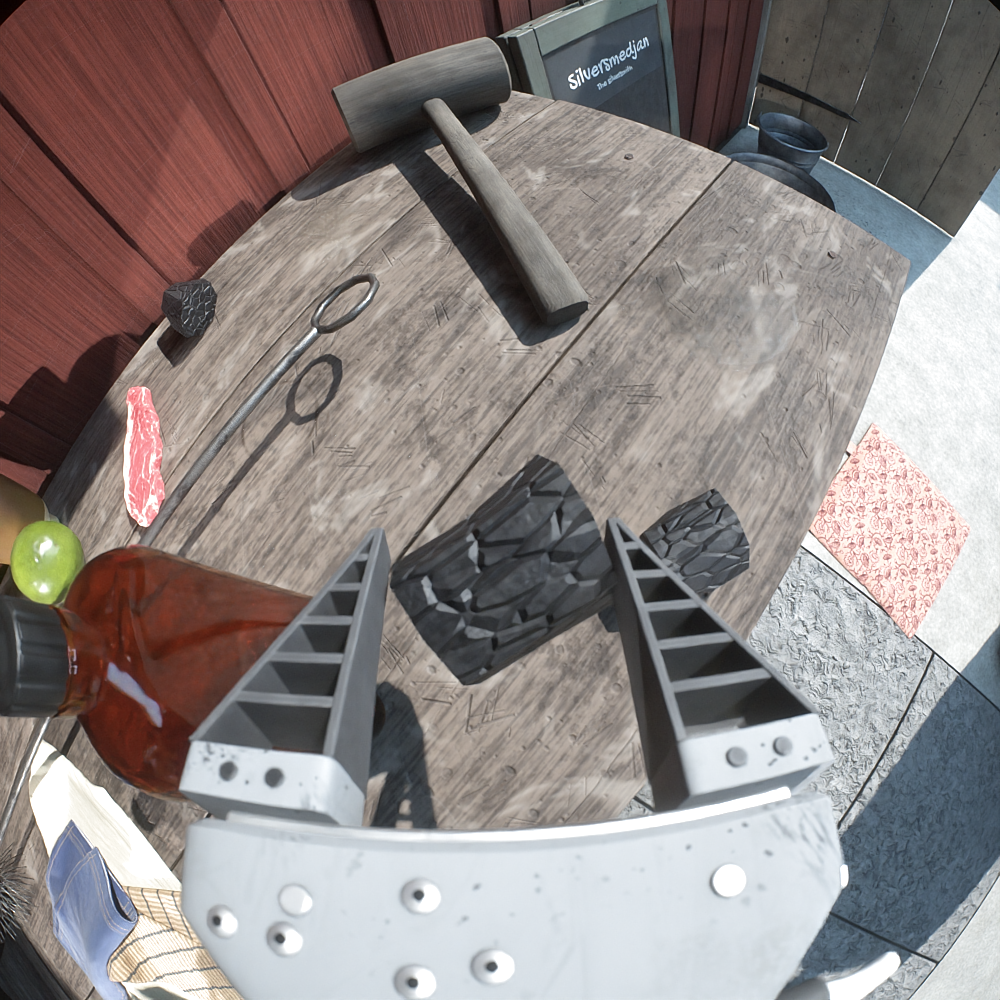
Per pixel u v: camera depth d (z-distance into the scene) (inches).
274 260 15.49
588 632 10.61
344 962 2.04
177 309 13.55
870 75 36.46
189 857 2.49
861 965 26.24
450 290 13.77
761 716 4.18
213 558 12.34
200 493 13.00
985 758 30.42
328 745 3.54
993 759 30.11
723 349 12.12
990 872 25.72
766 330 12.13
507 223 12.79
